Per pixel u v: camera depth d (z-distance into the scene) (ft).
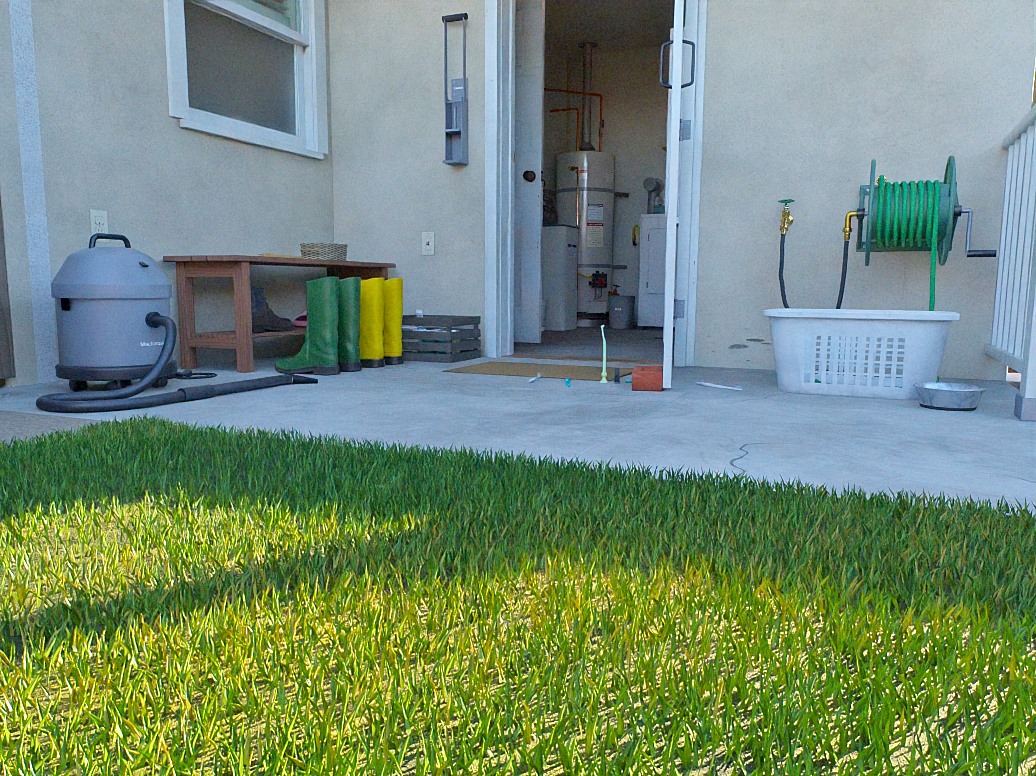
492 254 12.289
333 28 13.112
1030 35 9.351
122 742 1.864
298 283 12.835
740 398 8.116
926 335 7.859
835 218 10.435
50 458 5.008
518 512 3.763
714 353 11.280
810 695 2.211
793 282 10.740
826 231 10.497
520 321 15.366
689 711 2.085
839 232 10.436
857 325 8.097
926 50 9.790
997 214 9.705
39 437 5.801
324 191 13.298
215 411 7.040
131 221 9.871
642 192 23.043
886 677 2.187
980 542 3.325
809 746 1.942
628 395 8.291
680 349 11.302
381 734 1.893
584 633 2.543
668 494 4.125
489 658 2.334
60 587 2.862
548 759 1.903
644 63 22.568
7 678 2.223
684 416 6.960
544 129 22.182
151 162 10.090
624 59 22.778
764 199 10.757
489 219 12.237
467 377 9.785
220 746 1.946
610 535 3.584
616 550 3.231
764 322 10.955
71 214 9.126
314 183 13.048
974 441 5.917
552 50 22.364
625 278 23.560
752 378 9.909
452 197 12.624
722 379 9.777
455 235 12.686
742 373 10.477
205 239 10.986
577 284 22.146
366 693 2.203
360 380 9.397
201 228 10.908
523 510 4.010
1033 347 6.805
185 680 2.180
